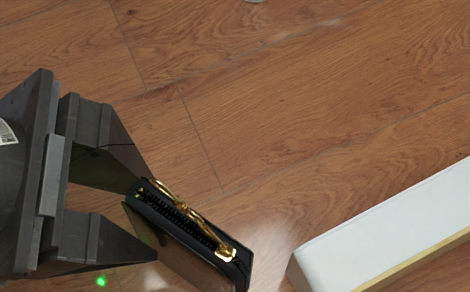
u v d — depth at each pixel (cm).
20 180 33.5
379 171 51.9
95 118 36.5
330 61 55.3
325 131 53.1
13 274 31.9
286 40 56.0
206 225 38.5
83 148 36.1
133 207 38.9
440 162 52.1
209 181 51.7
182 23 56.7
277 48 55.8
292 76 54.8
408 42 55.9
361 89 54.4
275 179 51.7
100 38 56.2
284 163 52.2
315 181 51.6
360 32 56.3
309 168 52.0
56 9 57.2
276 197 51.2
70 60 55.4
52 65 55.3
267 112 53.7
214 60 55.4
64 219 34.0
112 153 36.9
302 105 53.9
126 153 38.8
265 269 49.2
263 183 51.6
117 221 50.5
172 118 53.5
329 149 52.6
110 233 36.1
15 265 31.6
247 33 56.3
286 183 51.6
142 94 54.3
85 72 55.0
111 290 48.7
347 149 52.6
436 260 49.4
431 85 54.5
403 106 53.9
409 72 54.9
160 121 53.5
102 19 56.8
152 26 56.6
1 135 33.6
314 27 56.5
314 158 52.3
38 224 33.3
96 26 56.6
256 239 50.0
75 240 34.1
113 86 54.6
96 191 51.4
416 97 54.1
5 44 56.0
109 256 35.8
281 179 51.7
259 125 53.3
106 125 36.6
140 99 54.2
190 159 52.3
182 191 51.4
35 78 35.5
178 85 54.6
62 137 34.7
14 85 54.6
